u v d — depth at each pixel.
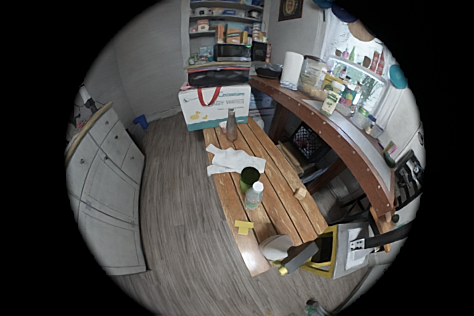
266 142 0.703
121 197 0.465
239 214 0.415
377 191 0.172
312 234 0.351
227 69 0.472
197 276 0.452
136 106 1.287
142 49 0.596
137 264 0.266
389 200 0.120
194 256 0.564
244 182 0.382
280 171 0.568
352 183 0.757
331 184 1.023
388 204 0.118
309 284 0.386
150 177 0.951
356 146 0.266
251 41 0.957
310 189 0.852
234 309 0.265
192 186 0.959
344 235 0.321
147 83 1.127
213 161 0.530
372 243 0.157
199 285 0.397
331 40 0.382
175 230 0.673
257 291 0.403
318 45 0.538
